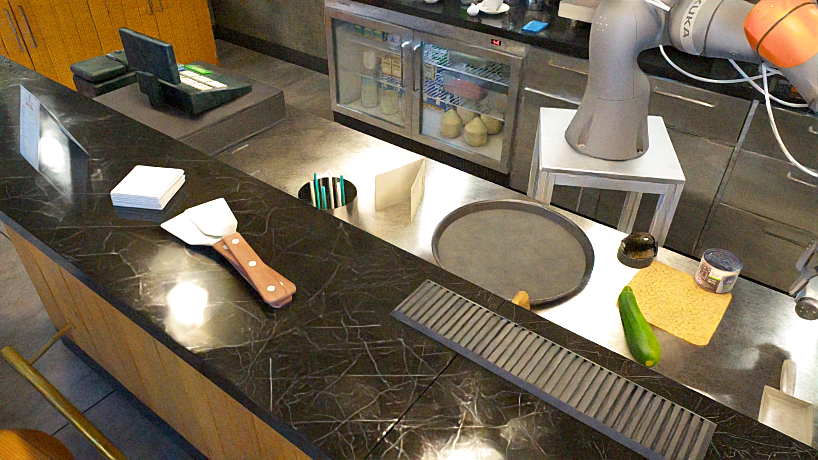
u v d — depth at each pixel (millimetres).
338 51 3292
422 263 999
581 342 861
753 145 2171
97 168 1234
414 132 3154
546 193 1691
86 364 2210
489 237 1375
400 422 752
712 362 1089
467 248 1342
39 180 1197
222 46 4831
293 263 997
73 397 2097
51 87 1553
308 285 954
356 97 3571
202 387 1485
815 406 1013
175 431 1876
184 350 853
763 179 2207
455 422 753
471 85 3106
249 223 1086
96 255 1011
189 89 1645
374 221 1428
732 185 2287
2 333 2335
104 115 1427
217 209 1087
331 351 845
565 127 1828
